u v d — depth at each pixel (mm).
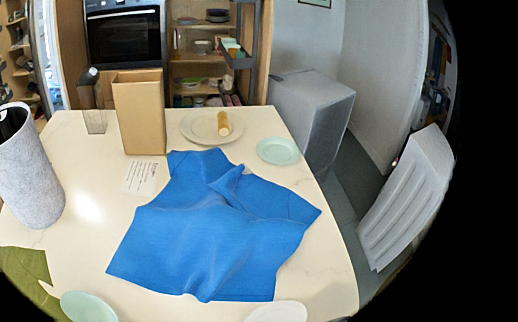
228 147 795
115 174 667
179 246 423
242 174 672
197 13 2234
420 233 615
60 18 1137
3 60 1755
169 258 418
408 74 1344
